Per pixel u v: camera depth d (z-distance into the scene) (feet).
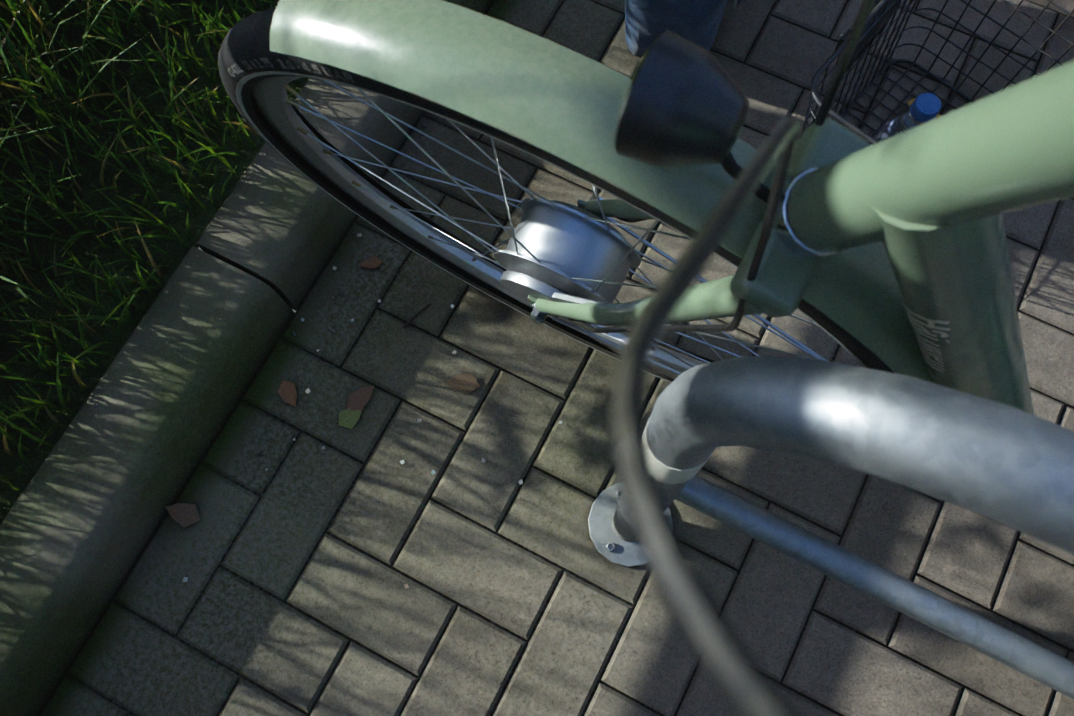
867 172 1.257
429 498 3.773
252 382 3.935
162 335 3.665
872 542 3.650
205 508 3.769
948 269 1.310
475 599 3.627
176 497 3.816
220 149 3.912
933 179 1.118
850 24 4.406
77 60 3.926
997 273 1.381
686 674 3.514
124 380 3.611
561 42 4.420
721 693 3.489
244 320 3.706
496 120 1.608
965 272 1.320
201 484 3.800
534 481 3.766
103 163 3.796
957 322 1.478
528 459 3.792
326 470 3.802
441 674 3.541
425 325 3.989
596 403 3.859
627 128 1.354
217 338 3.661
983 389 1.766
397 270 4.086
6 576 3.388
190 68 4.029
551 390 3.889
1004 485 1.150
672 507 3.713
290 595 3.656
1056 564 3.599
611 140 1.573
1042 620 3.536
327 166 3.148
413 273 4.067
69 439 3.543
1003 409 1.191
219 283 3.727
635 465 0.390
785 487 3.727
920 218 1.197
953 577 3.597
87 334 3.660
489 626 3.592
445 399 3.884
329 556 3.693
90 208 3.668
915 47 4.355
